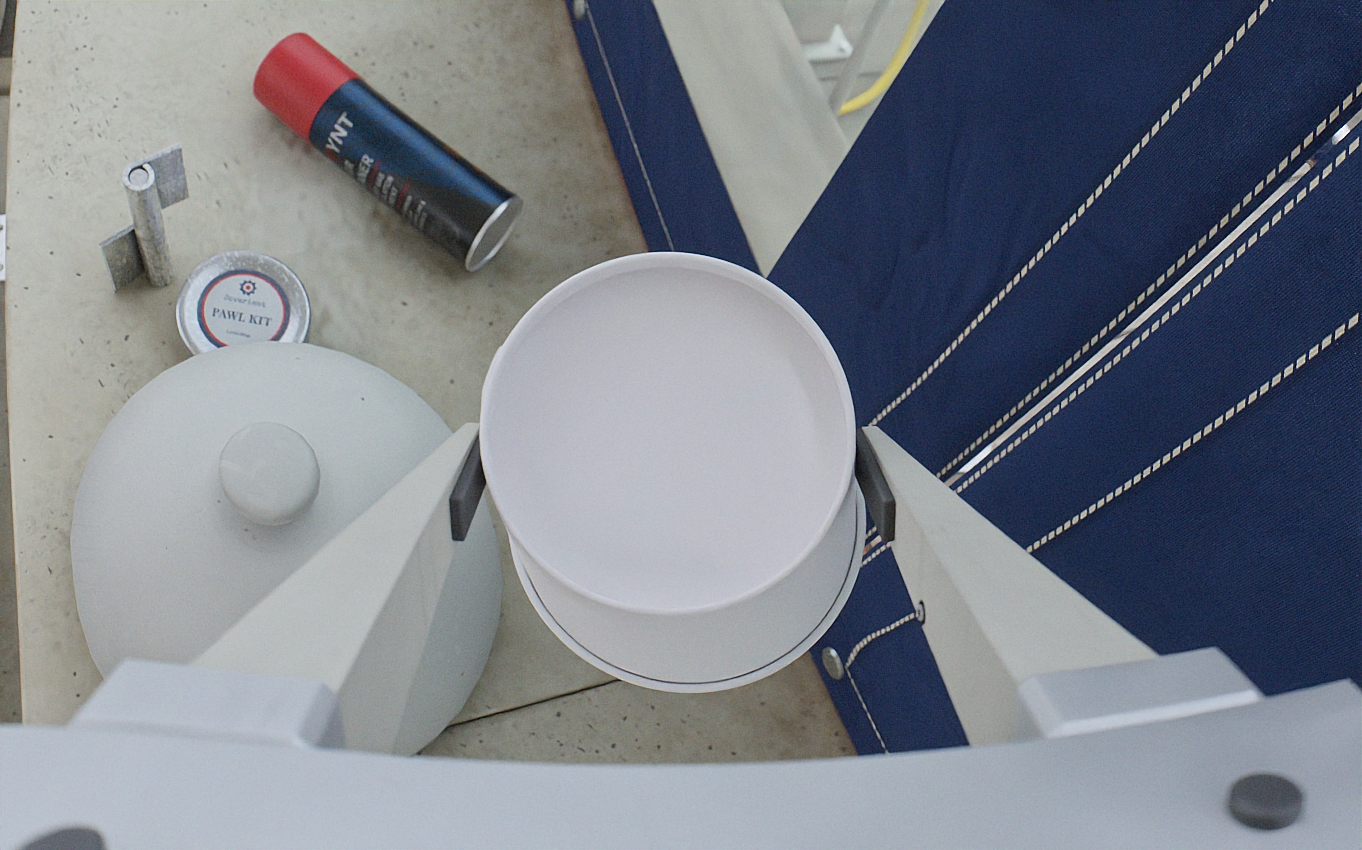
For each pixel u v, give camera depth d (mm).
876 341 371
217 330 405
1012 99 309
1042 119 300
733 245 458
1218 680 95
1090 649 108
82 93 462
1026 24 303
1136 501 274
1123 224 276
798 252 412
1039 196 302
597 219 563
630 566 158
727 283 188
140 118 472
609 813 66
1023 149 306
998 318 317
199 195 463
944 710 350
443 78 578
